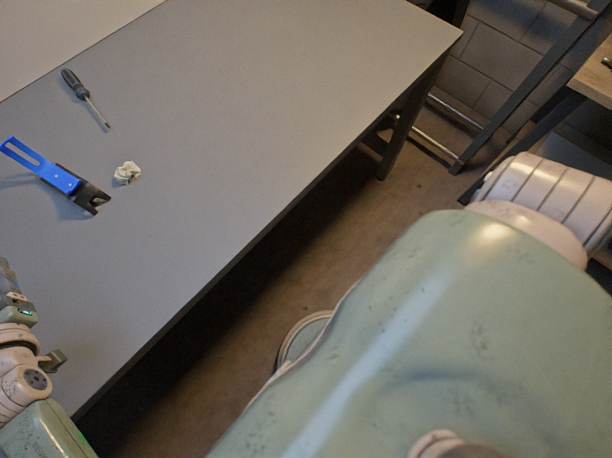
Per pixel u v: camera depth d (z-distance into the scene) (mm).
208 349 1233
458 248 155
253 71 761
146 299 554
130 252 587
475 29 1397
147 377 1196
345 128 695
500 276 143
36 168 623
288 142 681
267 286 1327
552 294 139
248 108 717
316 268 1356
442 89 1732
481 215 166
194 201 628
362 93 733
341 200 1480
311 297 1309
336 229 1424
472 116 1667
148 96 732
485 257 149
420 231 177
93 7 746
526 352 130
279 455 124
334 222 1437
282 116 708
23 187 641
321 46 793
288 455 123
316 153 670
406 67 764
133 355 521
